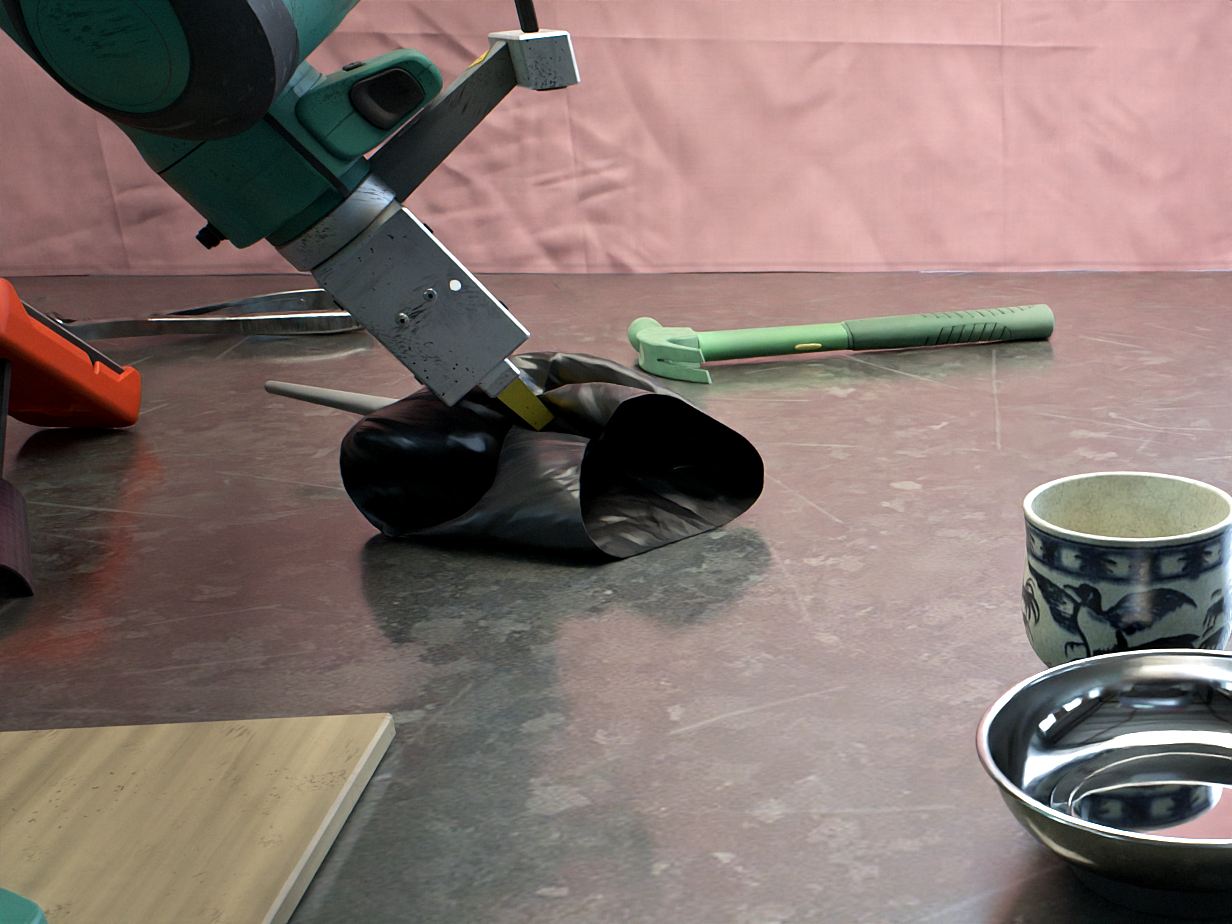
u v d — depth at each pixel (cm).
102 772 56.9
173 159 72.3
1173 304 144.0
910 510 89.3
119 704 64.3
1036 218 155.0
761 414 106.6
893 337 123.1
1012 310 127.6
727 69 145.2
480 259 148.1
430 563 79.7
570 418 87.2
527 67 77.1
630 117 145.1
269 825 53.9
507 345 80.1
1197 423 107.5
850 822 57.3
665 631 72.7
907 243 154.2
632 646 71.0
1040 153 152.6
